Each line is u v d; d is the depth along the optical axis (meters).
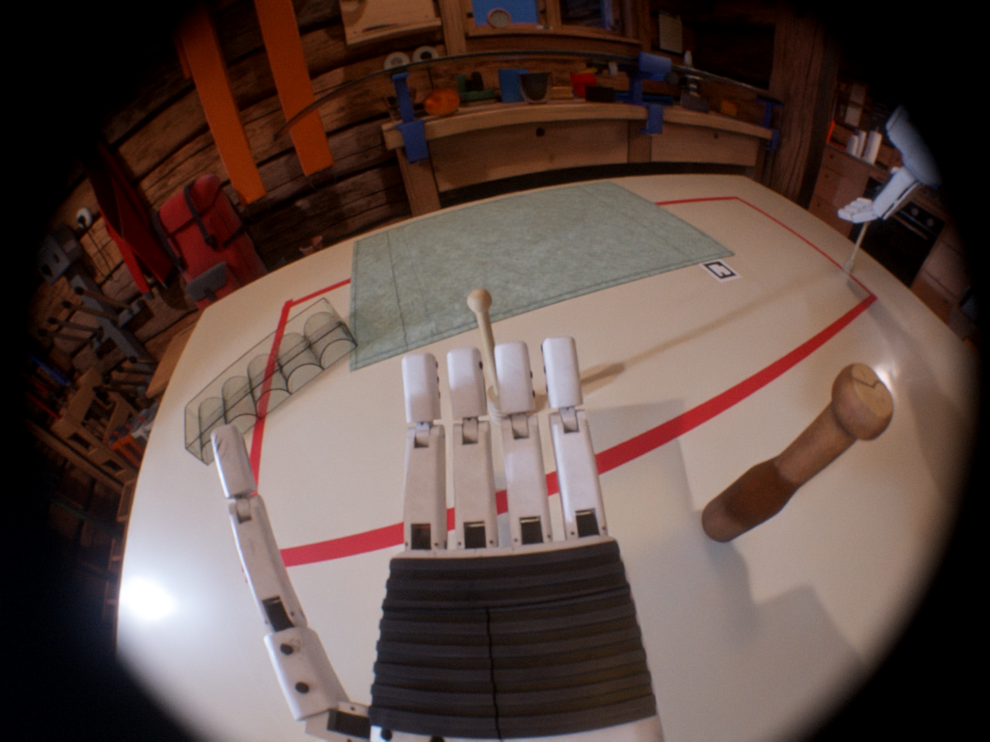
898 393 0.177
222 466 0.093
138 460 0.876
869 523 0.120
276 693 0.104
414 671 0.058
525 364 0.131
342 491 0.210
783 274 0.326
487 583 0.081
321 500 0.206
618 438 0.216
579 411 0.130
